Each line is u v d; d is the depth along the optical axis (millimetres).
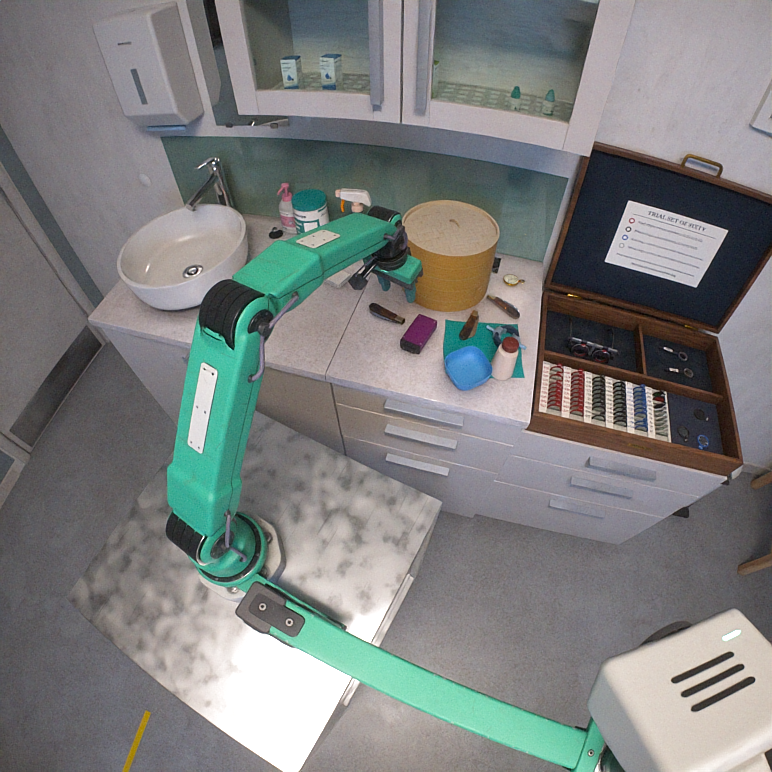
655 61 727
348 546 808
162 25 842
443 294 1099
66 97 1147
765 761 126
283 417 1354
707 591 1513
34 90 1135
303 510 849
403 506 855
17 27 935
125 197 1502
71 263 1891
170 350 1207
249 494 866
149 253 1232
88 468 1844
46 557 1586
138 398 2075
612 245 1093
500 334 1083
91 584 740
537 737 244
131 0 855
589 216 1054
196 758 1200
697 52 678
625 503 1248
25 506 1715
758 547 1599
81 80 1085
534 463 1191
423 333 1072
